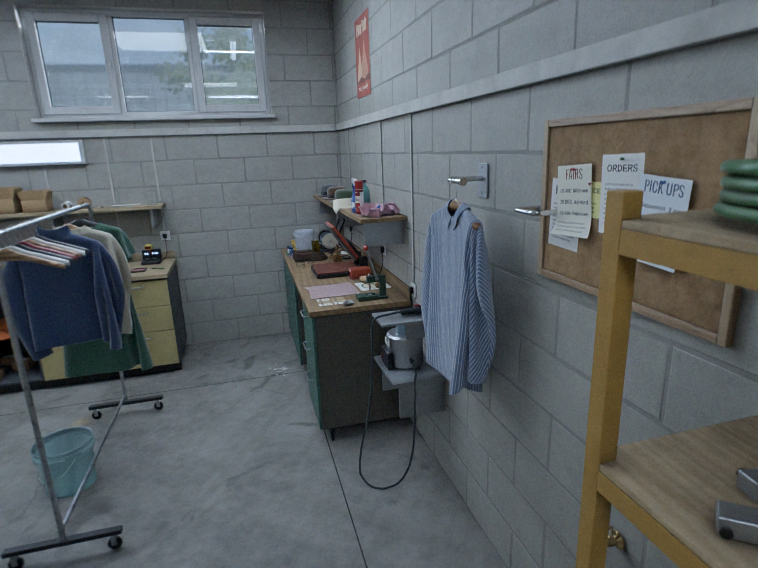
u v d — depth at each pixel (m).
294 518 2.553
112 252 2.890
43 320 2.654
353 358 3.123
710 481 0.756
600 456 0.804
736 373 1.046
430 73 2.472
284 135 4.705
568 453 1.662
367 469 2.923
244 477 2.892
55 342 2.701
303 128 4.706
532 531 1.955
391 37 2.994
